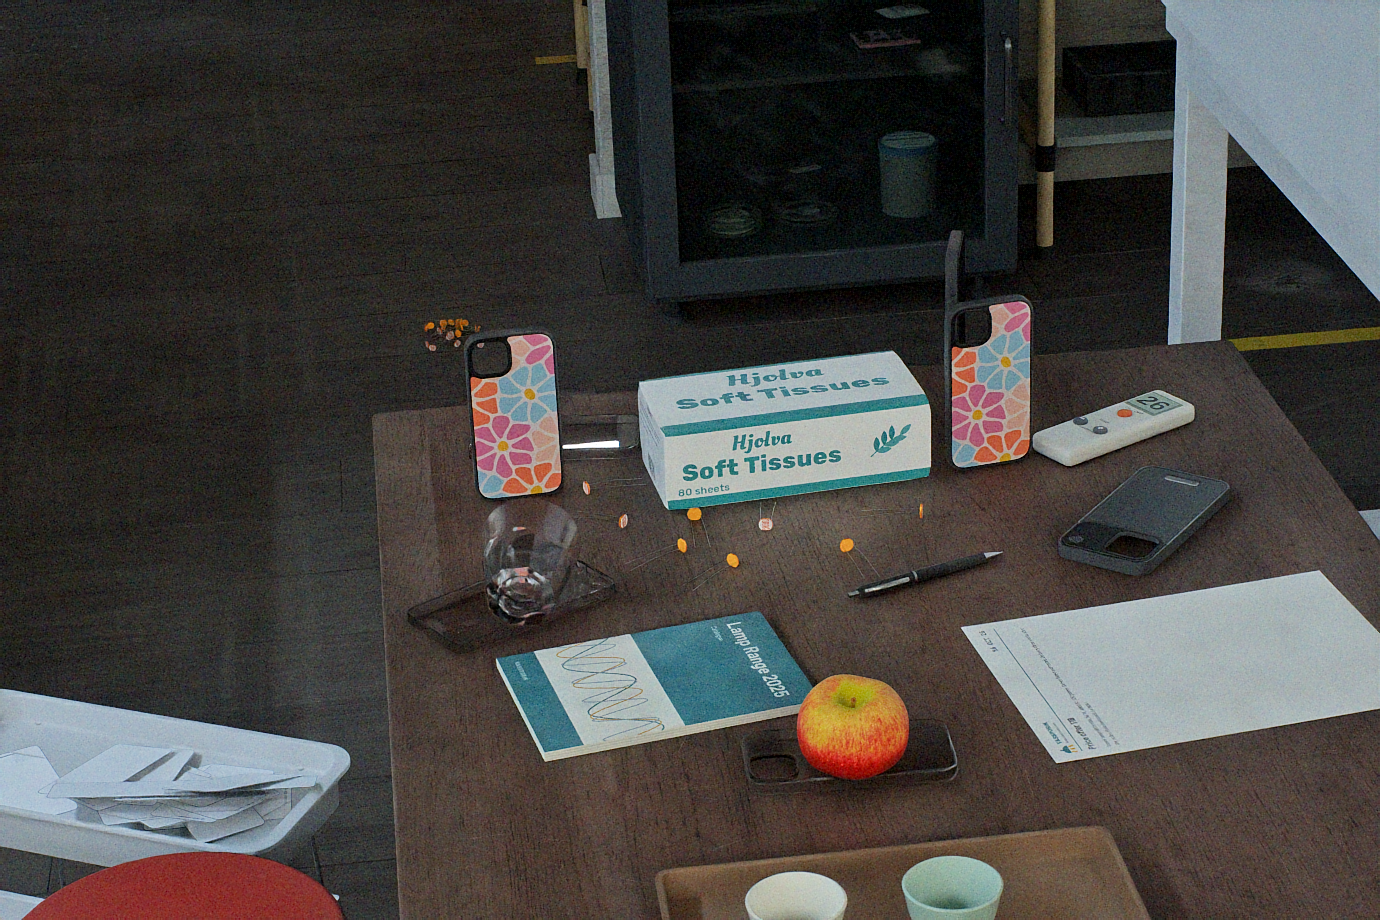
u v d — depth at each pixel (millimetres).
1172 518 2377
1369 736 2080
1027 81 5126
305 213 5289
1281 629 2226
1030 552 2360
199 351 4727
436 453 2578
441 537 2428
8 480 4314
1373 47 2544
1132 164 5277
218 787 2765
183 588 3978
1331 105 2673
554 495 2491
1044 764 2065
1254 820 1988
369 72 6033
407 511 2475
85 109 5893
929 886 1880
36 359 4726
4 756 2942
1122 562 2316
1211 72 3075
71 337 4804
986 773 2058
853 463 2471
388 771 3523
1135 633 2231
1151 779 2041
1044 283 4839
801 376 2519
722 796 2045
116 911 2471
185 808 2788
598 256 5035
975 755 2080
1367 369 4471
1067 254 4952
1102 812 2006
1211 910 1894
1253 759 2059
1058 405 2615
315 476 4282
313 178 5458
